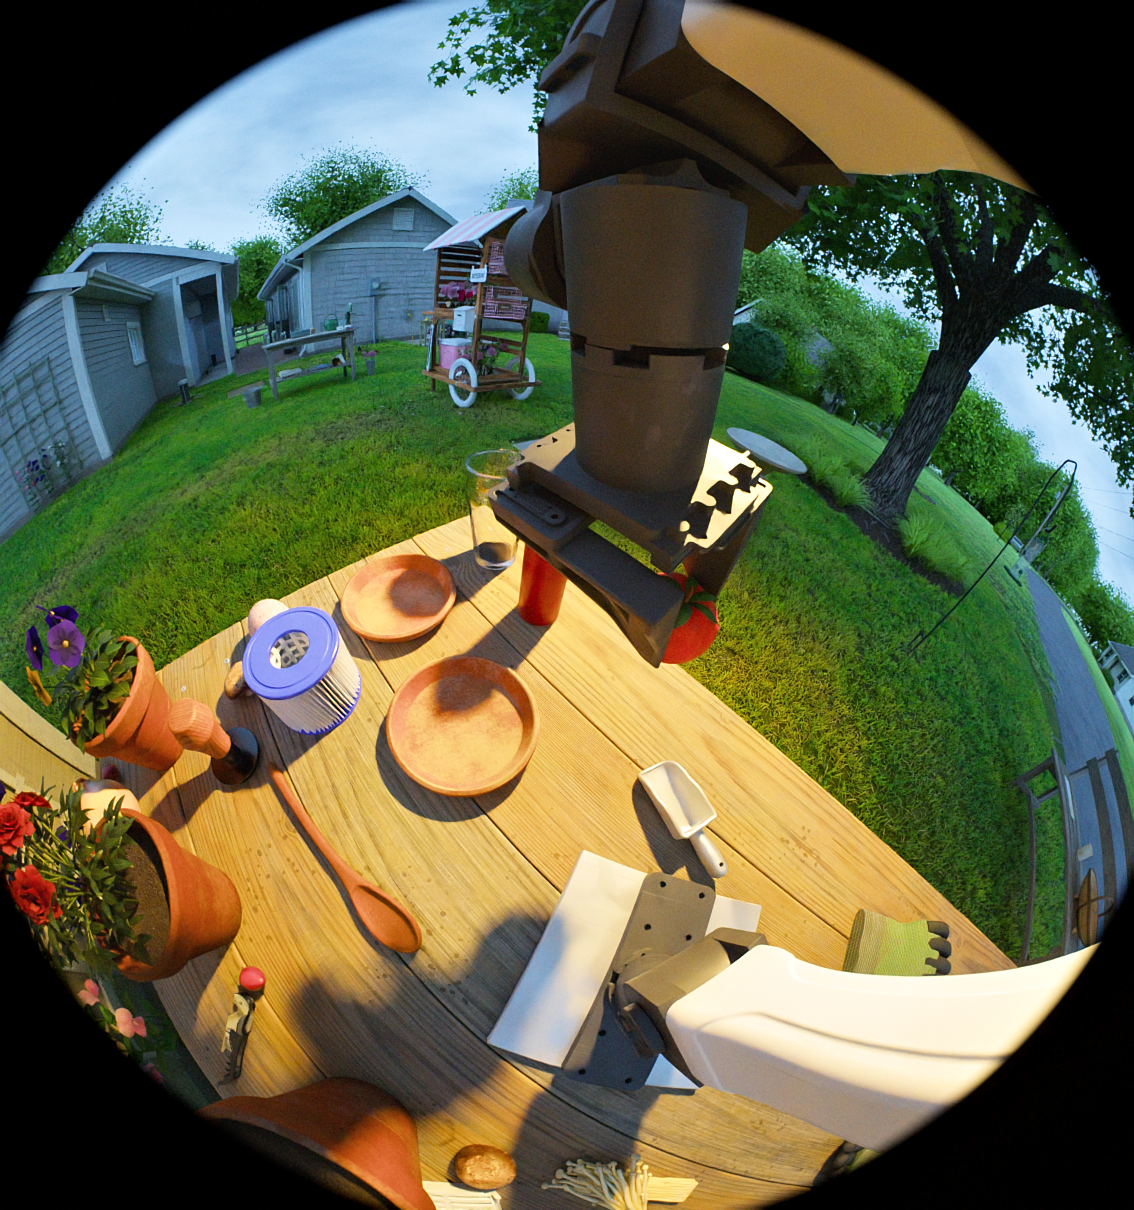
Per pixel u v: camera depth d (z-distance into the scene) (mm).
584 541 149
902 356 17973
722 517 129
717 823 303
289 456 2108
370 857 232
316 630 286
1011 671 1940
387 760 296
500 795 297
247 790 232
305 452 2174
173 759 210
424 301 6547
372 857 233
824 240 2429
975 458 20216
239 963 121
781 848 285
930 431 2694
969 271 1112
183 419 2823
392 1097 80
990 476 21102
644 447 113
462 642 406
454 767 301
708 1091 106
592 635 446
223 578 1212
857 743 1197
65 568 901
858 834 293
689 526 127
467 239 1887
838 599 1970
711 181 52
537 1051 136
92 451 1581
